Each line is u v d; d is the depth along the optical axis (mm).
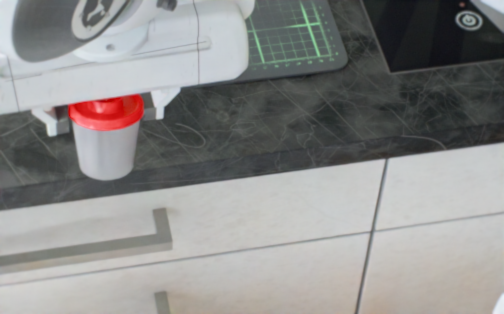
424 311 1318
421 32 1135
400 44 1124
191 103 1065
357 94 1081
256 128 1050
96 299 1175
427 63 1110
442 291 1295
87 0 653
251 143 1039
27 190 1004
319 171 1099
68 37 658
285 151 1037
